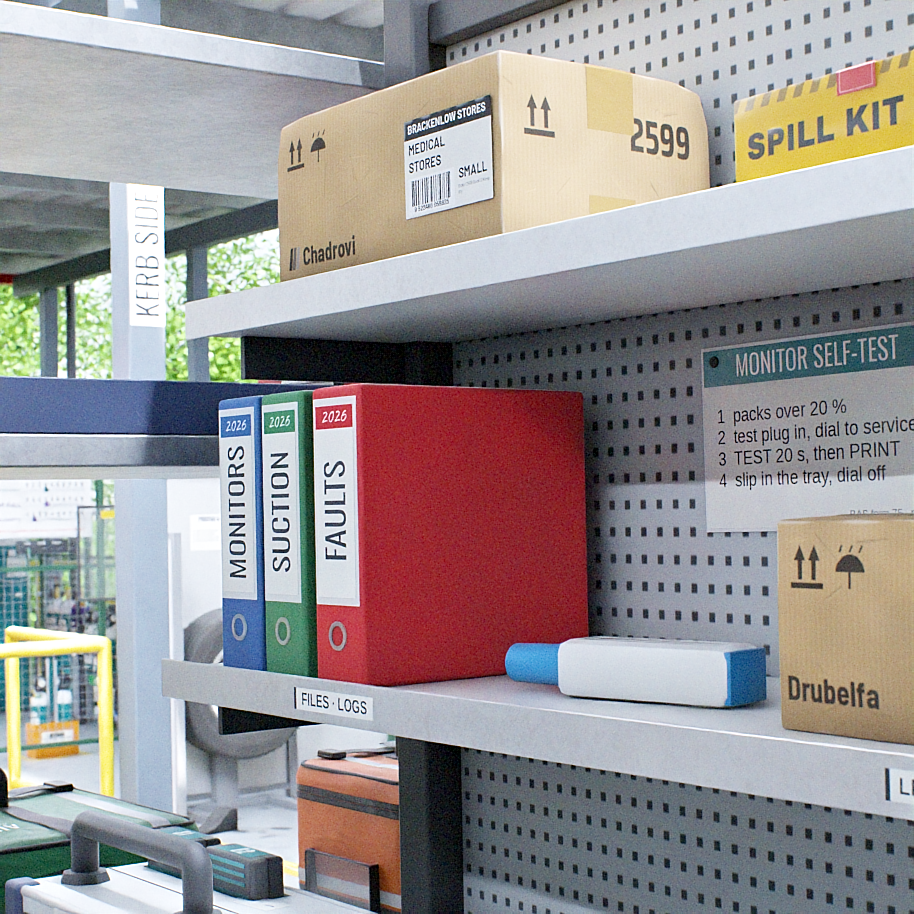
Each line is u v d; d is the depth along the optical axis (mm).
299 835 2237
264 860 1286
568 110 1274
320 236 1414
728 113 1385
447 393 1375
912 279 1240
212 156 2046
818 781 929
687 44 1421
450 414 1377
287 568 1398
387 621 1330
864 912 1275
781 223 989
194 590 8240
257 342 1571
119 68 1625
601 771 1508
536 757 1118
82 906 1270
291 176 1449
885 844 1260
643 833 1465
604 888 1505
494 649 1398
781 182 989
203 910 1204
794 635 1034
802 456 1320
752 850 1365
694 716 1116
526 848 1590
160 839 1243
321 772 2206
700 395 1411
